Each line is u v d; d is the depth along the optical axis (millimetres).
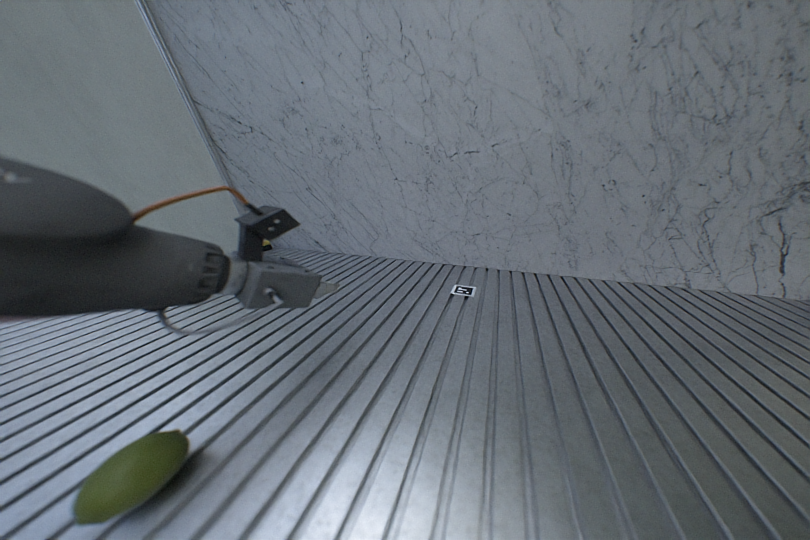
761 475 228
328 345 400
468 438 254
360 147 665
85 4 715
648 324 466
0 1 796
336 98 611
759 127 427
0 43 899
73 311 174
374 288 617
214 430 262
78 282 160
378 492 209
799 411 288
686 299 562
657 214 548
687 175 494
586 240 628
